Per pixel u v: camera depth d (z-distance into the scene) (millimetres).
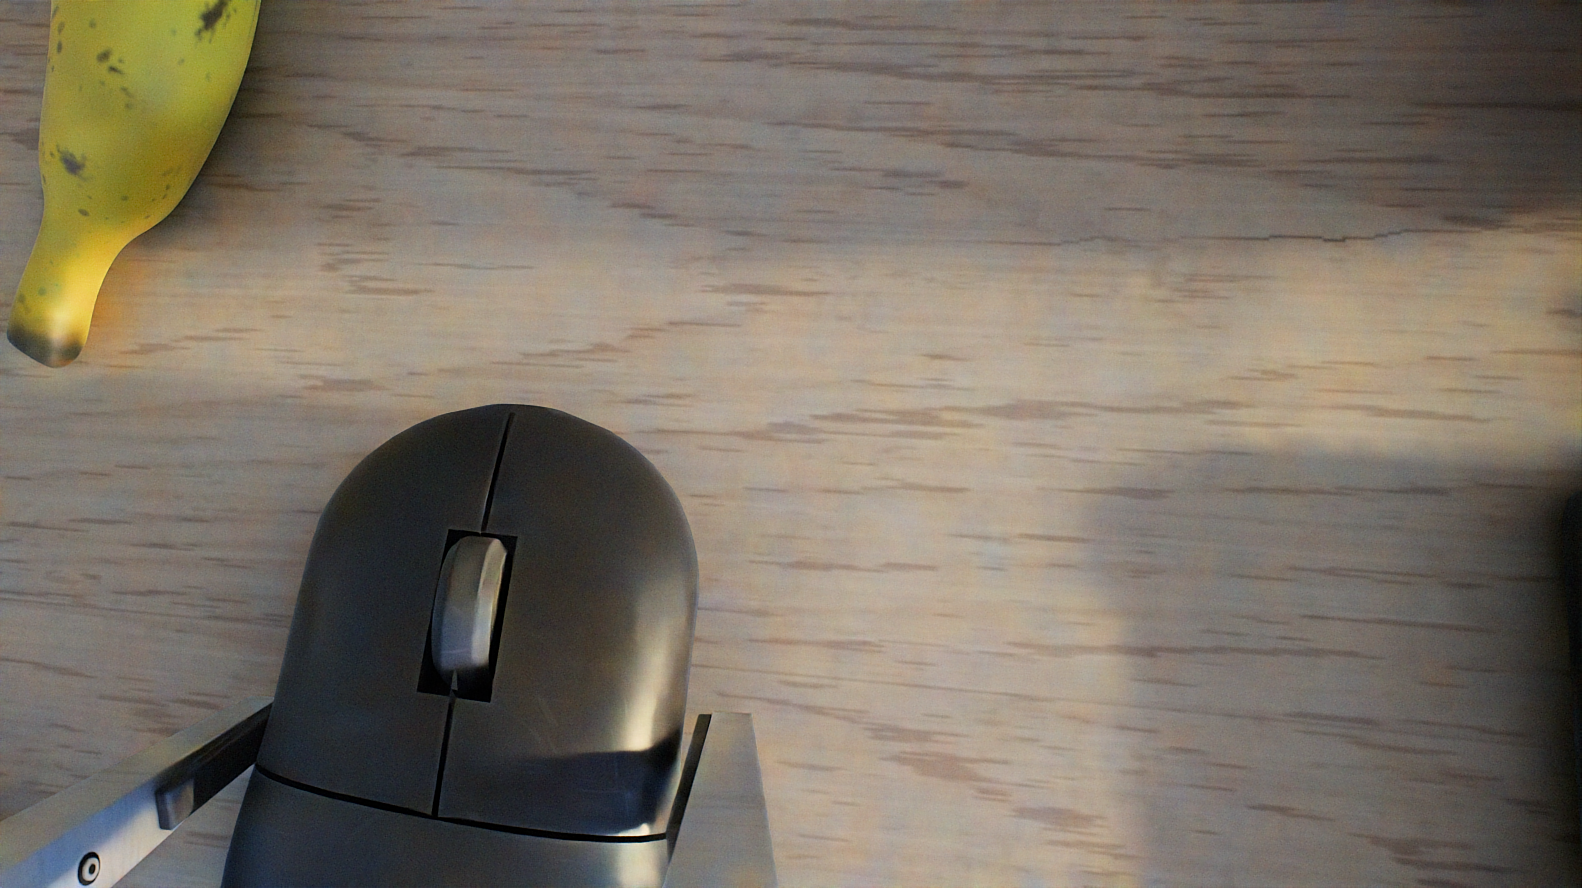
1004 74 154
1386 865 135
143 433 170
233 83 160
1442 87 144
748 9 161
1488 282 141
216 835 161
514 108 166
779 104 159
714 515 154
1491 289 141
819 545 151
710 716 135
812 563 151
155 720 165
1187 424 145
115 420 171
